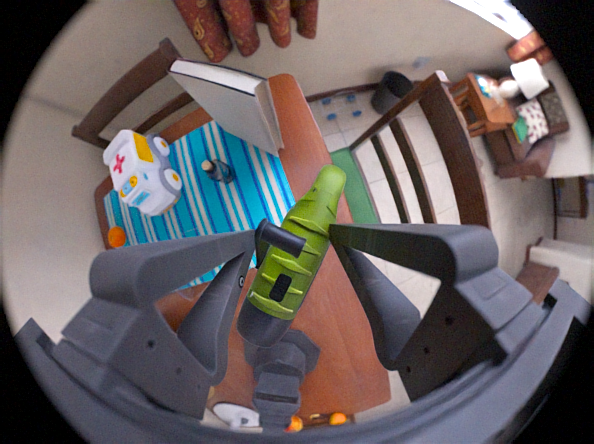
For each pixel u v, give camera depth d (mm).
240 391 420
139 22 161
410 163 397
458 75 818
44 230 166
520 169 723
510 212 1112
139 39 214
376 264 1151
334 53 621
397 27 433
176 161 354
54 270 178
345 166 641
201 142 350
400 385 1291
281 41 335
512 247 1149
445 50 545
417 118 1051
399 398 1323
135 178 235
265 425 189
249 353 390
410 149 375
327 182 105
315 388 415
